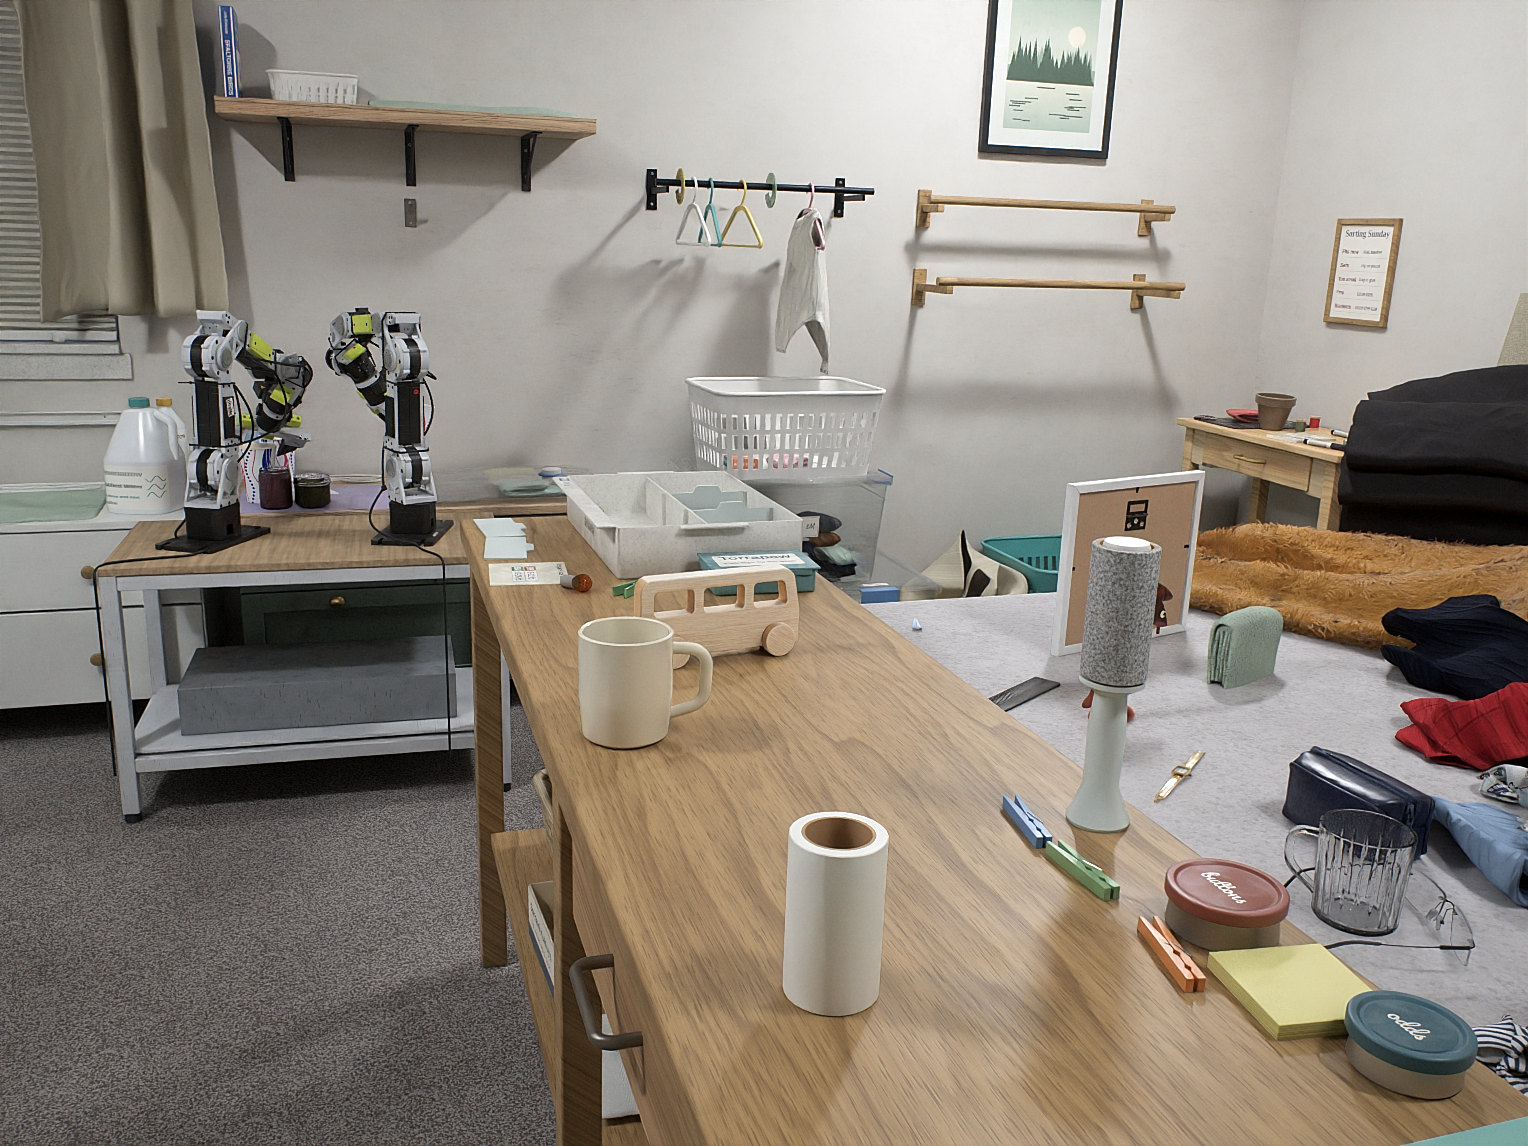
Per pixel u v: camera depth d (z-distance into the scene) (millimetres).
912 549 3933
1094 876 873
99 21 2805
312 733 2613
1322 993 743
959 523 3960
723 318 3567
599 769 1043
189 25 2931
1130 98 3773
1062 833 957
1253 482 4075
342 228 3210
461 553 2586
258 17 3037
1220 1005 745
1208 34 3797
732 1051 689
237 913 2210
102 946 2097
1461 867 1268
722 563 1576
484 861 2022
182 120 3011
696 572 1301
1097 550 918
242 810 2595
